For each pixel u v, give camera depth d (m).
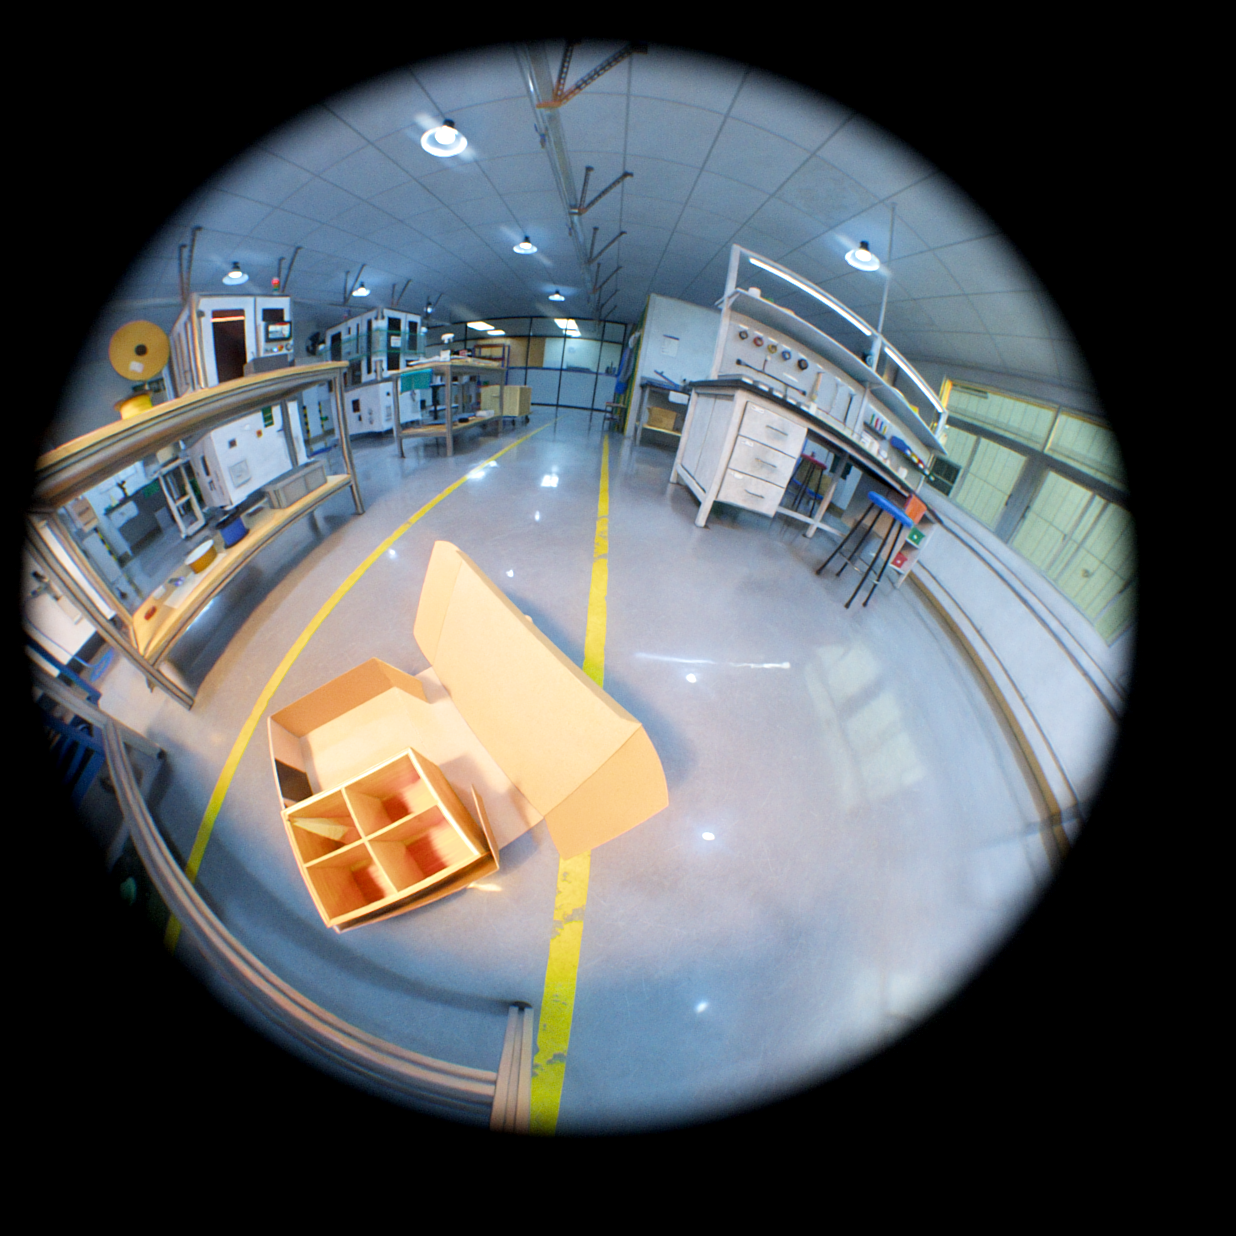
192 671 0.260
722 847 0.326
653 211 0.836
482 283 2.858
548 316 5.355
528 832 0.351
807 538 1.642
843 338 1.723
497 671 0.431
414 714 0.485
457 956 0.125
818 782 0.402
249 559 0.488
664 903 0.245
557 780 0.357
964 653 0.805
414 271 1.821
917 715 0.485
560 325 6.357
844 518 1.802
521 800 0.396
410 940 0.123
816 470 2.721
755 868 0.274
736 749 0.500
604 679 0.631
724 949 0.139
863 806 0.307
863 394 0.856
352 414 2.484
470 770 0.424
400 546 0.934
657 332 2.394
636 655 0.695
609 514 1.316
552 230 1.343
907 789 0.282
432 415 4.672
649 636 0.750
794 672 0.682
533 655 0.381
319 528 0.985
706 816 0.384
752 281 1.607
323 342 2.442
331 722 0.406
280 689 0.405
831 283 0.823
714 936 0.169
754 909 0.198
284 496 0.644
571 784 0.342
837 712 0.558
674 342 2.447
